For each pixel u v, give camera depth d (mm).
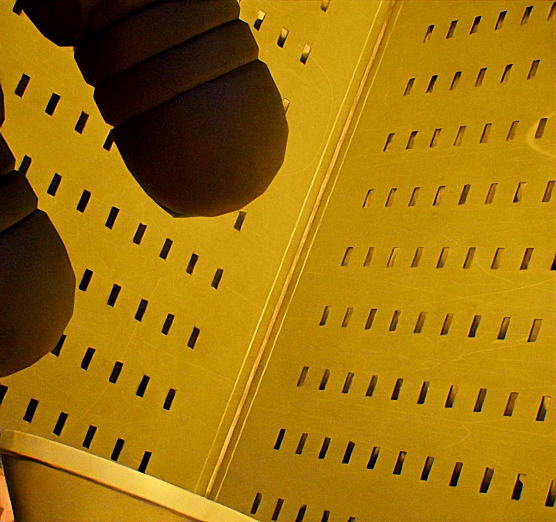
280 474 938
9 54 887
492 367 829
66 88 914
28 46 896
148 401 958
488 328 847
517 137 910
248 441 983
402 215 967
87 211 925
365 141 1044
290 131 1038
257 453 968
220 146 137
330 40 1062
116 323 941
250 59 141
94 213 929
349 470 885
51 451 416
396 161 1002
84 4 133
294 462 932
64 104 913
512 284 849
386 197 991
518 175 892
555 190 858
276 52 1028
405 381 884
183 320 976
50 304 138
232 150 137
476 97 964
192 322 981
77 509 414
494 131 931
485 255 880
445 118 980
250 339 1015
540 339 809
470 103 966
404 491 838
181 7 135
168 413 969
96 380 931
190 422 981
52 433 910
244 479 966
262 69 141
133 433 951
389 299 935
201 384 987
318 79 1055
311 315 995
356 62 1080
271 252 1027
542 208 860
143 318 955
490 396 819
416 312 907
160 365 964
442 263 1032
